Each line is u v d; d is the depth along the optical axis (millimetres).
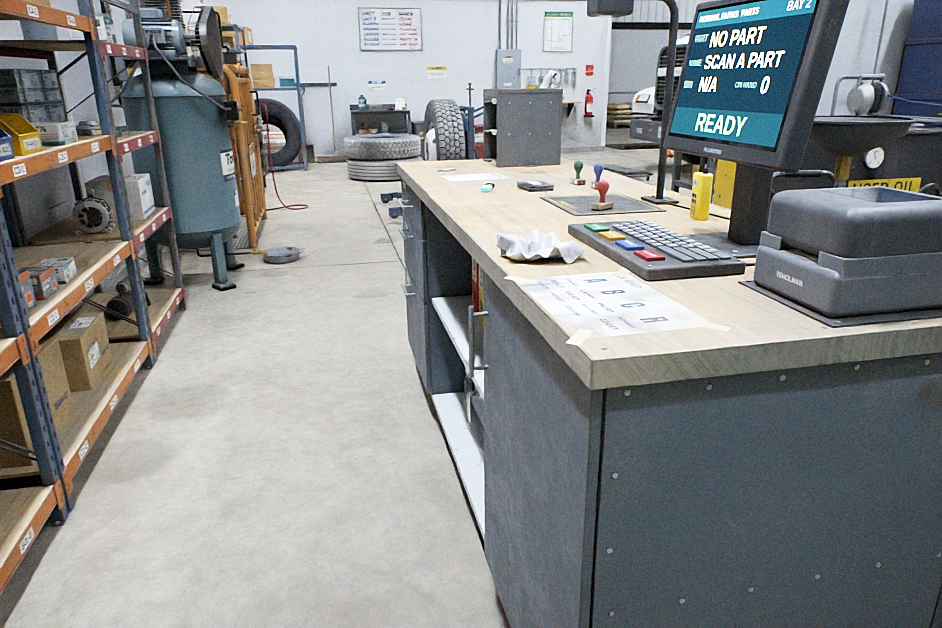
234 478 2305
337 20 10812
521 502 1314
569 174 2499
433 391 2627
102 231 3147
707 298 1085
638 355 865
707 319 991
